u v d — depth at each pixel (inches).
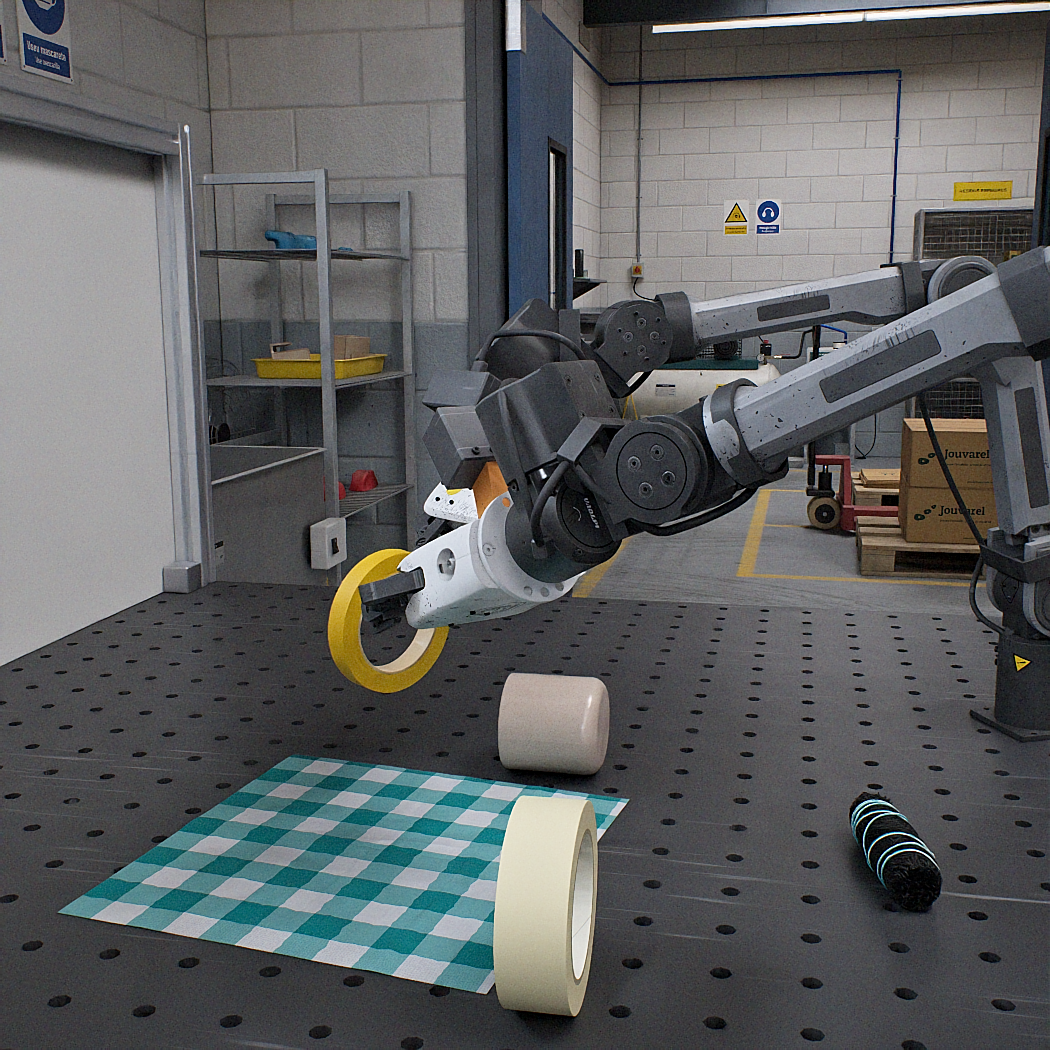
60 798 39.12
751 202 392.34
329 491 118.75
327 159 140.98
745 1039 26.22
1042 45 367.37
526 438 28.67
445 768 41.37
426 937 30.37
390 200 137.76
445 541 31.19
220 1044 26.16
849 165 384.27
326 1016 27.13
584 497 29.07
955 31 371.73
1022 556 45.39
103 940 30.43
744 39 384.82
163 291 65.47
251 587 67.77
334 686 50.25
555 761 39.70
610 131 398.23
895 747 43.15
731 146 390.85
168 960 29.48
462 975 28.66
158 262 65.23
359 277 142.48
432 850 35.11
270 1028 26.71
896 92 378.06
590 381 29.11
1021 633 44.13
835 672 51.82
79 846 35.67
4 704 48.31
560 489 28.78
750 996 27.82
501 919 25.36
